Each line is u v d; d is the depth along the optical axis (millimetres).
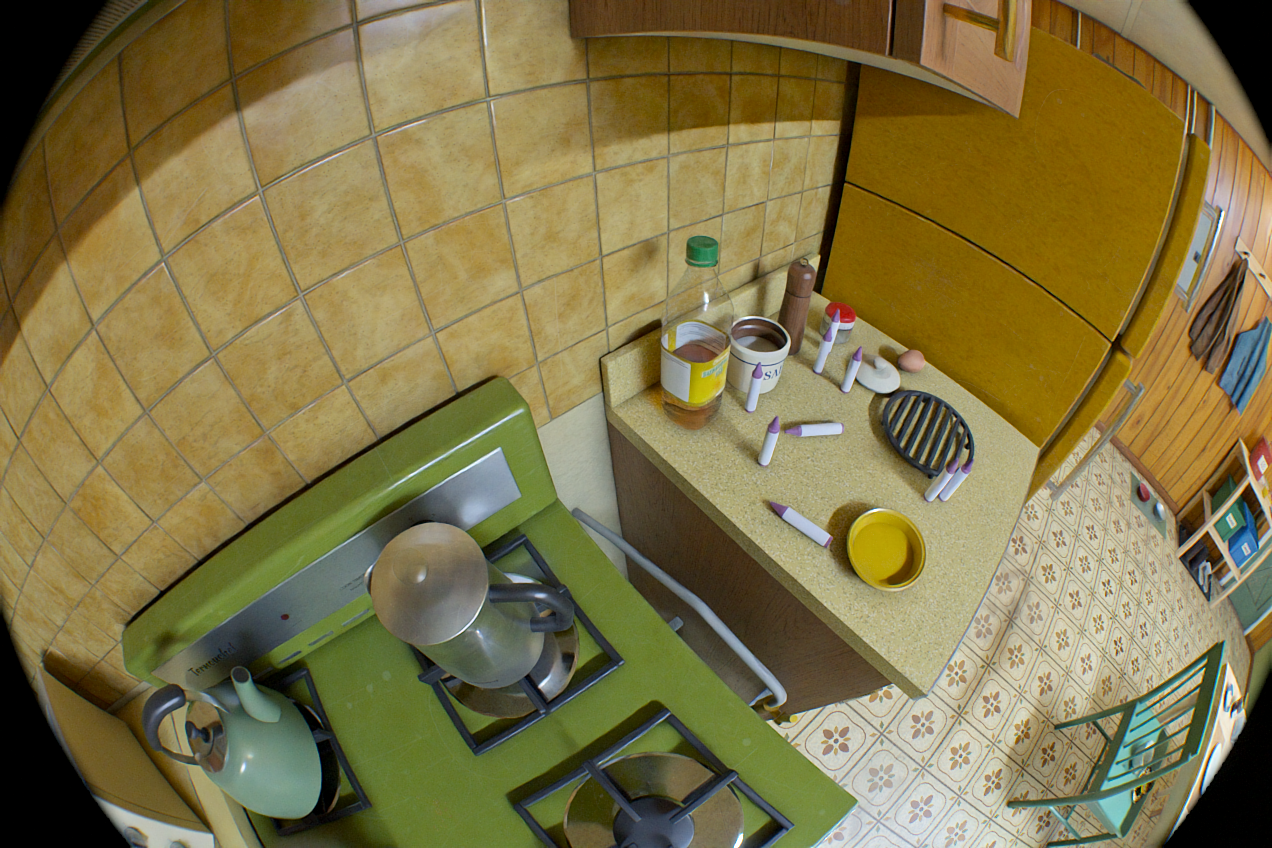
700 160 524
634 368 657
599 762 362
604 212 484
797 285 659
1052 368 531
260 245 248
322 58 190
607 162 443
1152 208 241
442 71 269
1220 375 705
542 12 280
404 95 263
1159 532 1139
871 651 420
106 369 153
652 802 321
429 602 288
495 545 562
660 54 383
